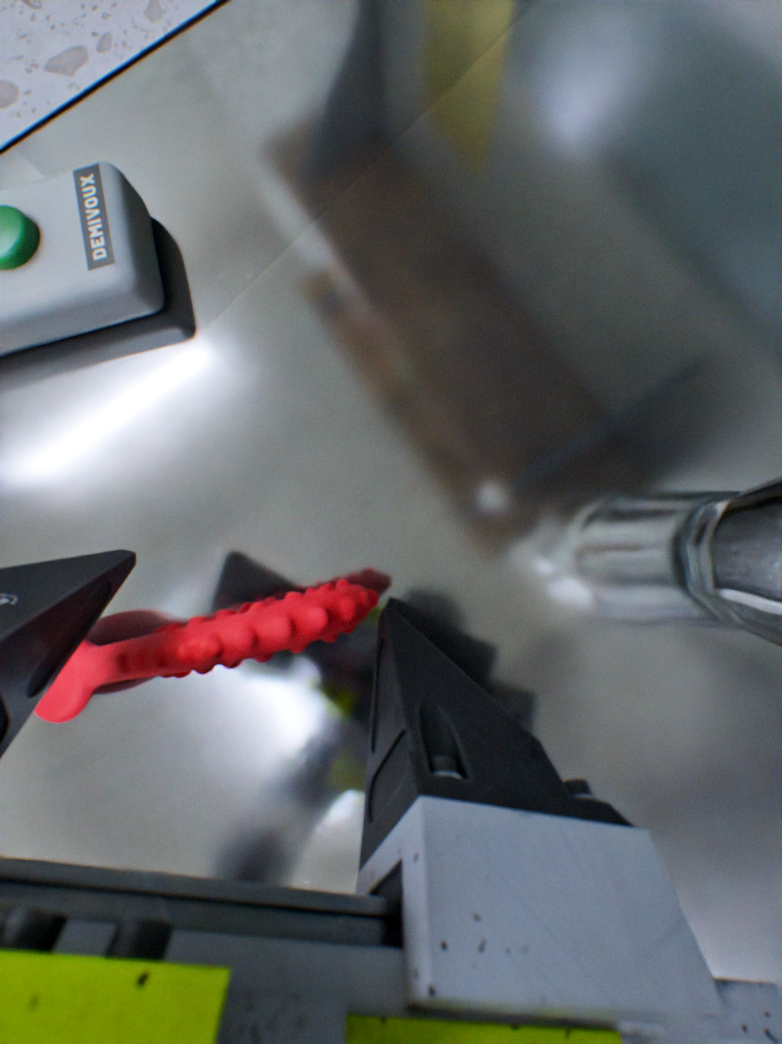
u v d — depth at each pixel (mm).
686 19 156
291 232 160
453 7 165
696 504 136
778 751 127
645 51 156
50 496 155
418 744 75
